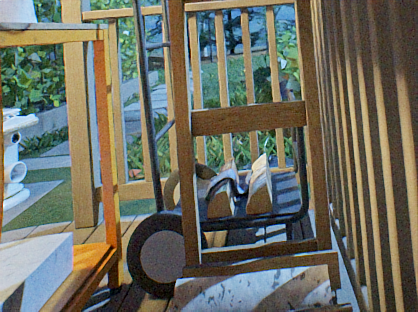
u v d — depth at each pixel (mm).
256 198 1330
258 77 6574
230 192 1387
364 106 764
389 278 739
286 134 2674
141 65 1310
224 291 904
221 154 2451
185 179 1102
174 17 1130
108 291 1289
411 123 526
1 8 1101
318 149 1125
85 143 1754
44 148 3386
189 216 1095
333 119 1218
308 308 829
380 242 742
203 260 1108
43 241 1125
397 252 629
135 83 6568
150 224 1232
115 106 1799
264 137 2713
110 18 1823
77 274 1132
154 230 1229
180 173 1102
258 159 1660
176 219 1239
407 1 536
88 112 1771
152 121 1305
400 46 534
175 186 1687
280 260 996
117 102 1800
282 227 1615
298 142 1320
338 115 1103
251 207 1327
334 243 1462
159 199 1285
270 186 1487
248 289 907
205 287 914
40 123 3744
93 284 1120
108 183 1287
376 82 664
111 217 1280
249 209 1327
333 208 1320
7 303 932
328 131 1331
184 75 1120
